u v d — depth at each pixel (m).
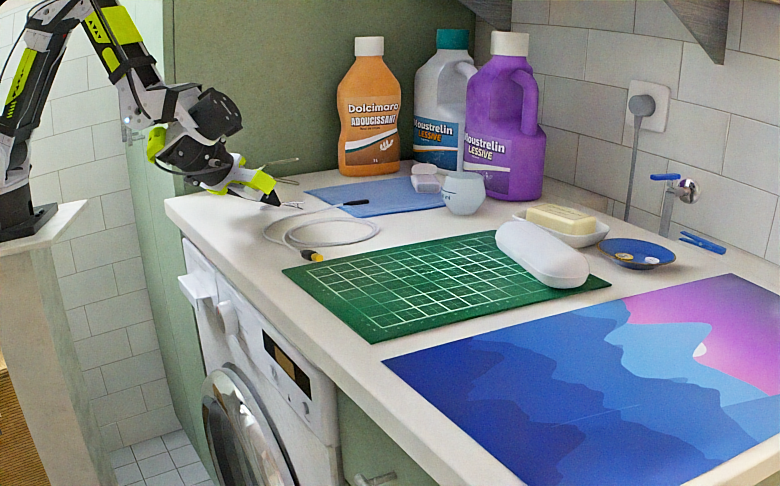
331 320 0.643
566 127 1.080
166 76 0.916
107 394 1.794
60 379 1.011
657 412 0.523
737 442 0.493
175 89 0.702
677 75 0.849
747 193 0.842
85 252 1.535
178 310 1.333
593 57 0.962
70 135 1.334
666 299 0.712
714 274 0.794
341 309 0.655
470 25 1.147
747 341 0.638
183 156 0.761
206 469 1.719
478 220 0.922
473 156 1.022
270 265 0.765
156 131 0.755
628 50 0.899
